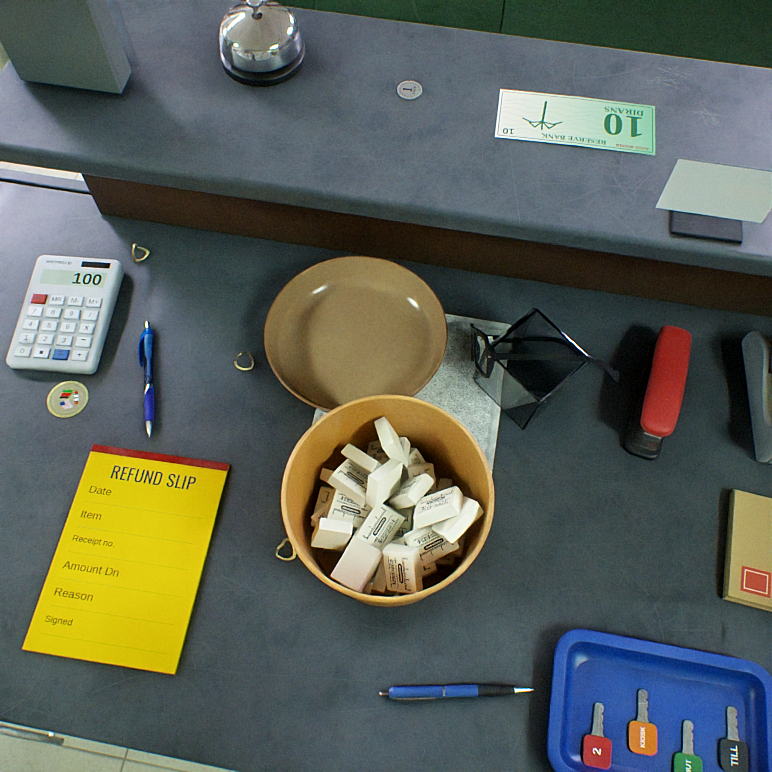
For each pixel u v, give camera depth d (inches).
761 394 32.92
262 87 30.03
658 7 73.26
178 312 36.27
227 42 29.12
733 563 30.43
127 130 29.01
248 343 35.52
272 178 27.96
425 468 29.85
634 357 35.21
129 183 36.23
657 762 27.58
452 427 27.60
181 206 37.04
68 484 32.43
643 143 28.72
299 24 31.65
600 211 27.29
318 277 35.86
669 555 31.10
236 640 29.60
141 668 28.96
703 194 26.12
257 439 33.36
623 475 32.64
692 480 32.54
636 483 32.48
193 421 33.74
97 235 38.29
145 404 33.69
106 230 38.43
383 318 35.61
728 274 34.02
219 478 32.34
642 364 35.05
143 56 30.80
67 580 30.42
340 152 28.53
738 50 75.60
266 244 38.06
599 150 28.58
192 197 36.28
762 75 30.35
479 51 30.95
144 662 29.04
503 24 77.88
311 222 36.26
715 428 33.62
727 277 34.21
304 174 28.05
